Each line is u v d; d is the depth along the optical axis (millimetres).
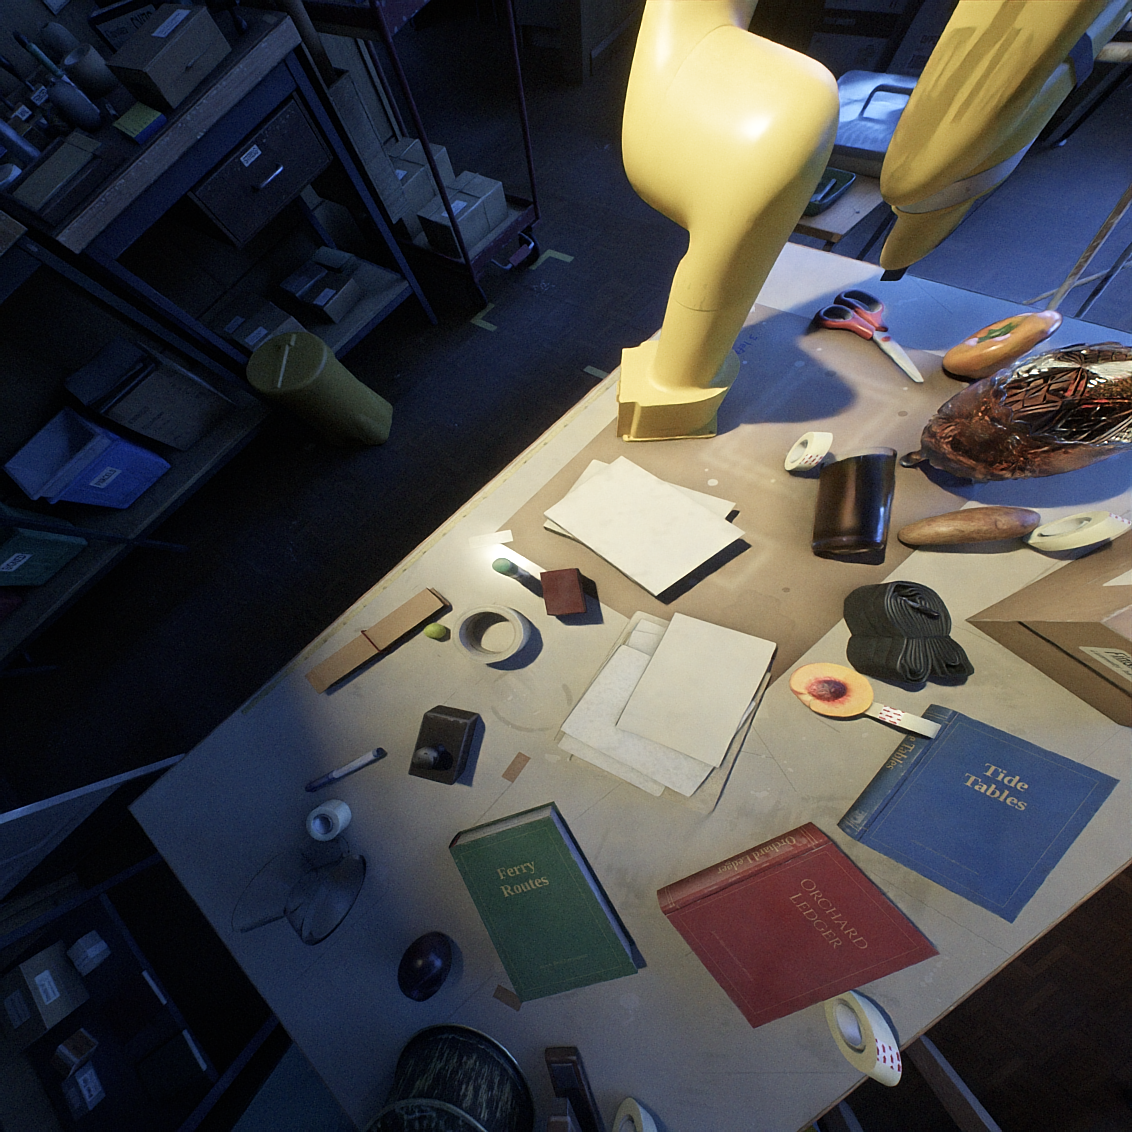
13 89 856
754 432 416
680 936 339
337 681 446
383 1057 370
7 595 1371
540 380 1370
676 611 396
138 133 741
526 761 397
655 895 350
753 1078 310
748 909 312
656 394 370
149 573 1585
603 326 1360
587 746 376
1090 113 1071
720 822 350
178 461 1371
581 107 1603
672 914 323
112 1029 952
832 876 305
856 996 292
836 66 1348
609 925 327
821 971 295
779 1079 306
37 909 1243
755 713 361
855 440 393
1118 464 342
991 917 299
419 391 1478
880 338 400
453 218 1120
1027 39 174
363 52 1152
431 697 434
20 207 806
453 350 1483
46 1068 968
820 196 700
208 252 1263
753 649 357
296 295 1352
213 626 1458
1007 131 212
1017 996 806
